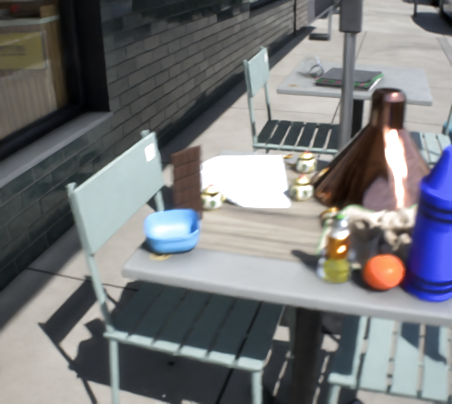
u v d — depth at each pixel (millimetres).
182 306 1263
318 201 1116
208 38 4180
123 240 2455
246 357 1097
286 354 1738
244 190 1173
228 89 4872
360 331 1157
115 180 1159
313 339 1201
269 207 1097
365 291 825
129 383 1630
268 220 1046
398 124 1056
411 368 1040
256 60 2228
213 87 4449
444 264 752
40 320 1921
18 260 2185
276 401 1519
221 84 4649
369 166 1055
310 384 1271
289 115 4167
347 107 1595
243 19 5082
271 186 1189
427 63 6131
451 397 960
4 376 1644
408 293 814
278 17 6622
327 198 1095
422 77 2188
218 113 4259
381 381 1013
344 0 1442
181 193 995
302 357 1228
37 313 1960
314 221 1037
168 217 998
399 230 962
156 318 1223
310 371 1249
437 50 7024
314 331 1190
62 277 2184
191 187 1007
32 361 1716
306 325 1181
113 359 1213
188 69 3851
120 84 2882
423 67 5899
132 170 1230
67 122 2671
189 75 3875
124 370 1684
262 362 1082
